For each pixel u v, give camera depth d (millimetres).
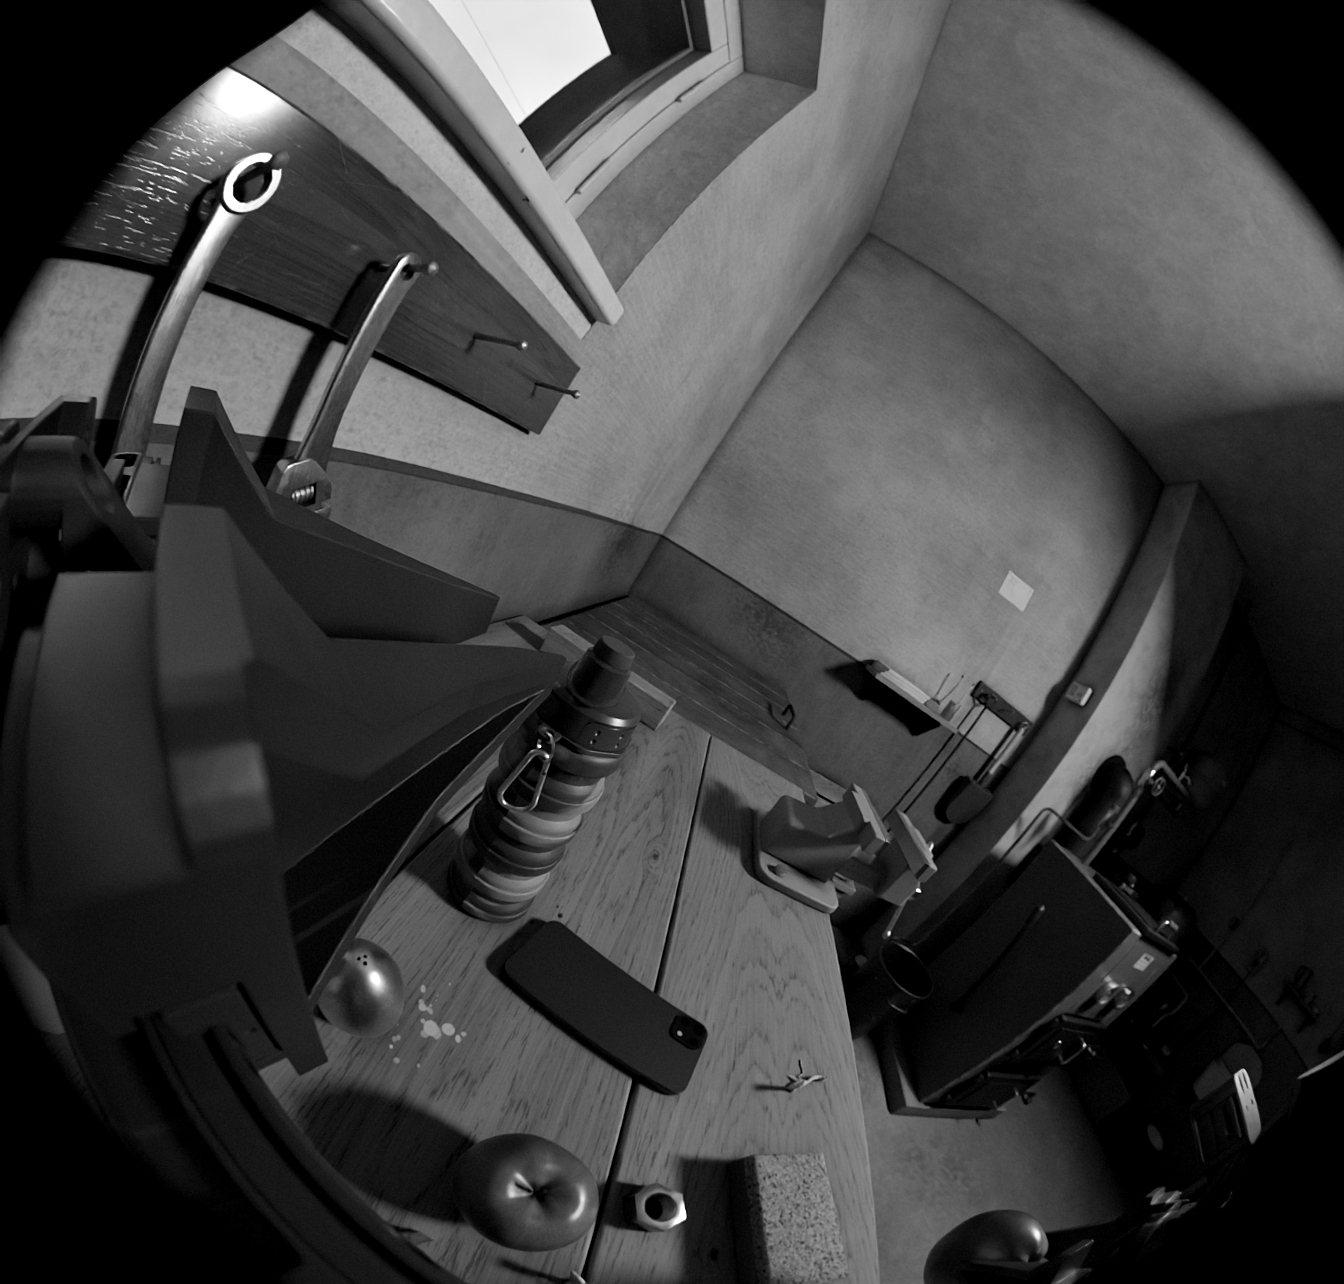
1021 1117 1001
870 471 1556
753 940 414
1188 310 565
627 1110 198
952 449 1498
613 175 401
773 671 1746
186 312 71
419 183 154
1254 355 437
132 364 70
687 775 668
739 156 388
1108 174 380
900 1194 639
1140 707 1359
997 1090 905
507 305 307
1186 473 1167
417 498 395
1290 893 784
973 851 1643
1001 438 1459
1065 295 966
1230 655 1340
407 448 339
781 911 483
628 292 472
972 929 1397
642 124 342
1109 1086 1023
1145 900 1640
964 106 474
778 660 1736
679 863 473
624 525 1158
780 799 613
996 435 1459
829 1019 349
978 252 1072
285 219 94
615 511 1021
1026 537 1527
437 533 463
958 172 759
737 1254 105
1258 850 1195
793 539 1640
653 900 399
